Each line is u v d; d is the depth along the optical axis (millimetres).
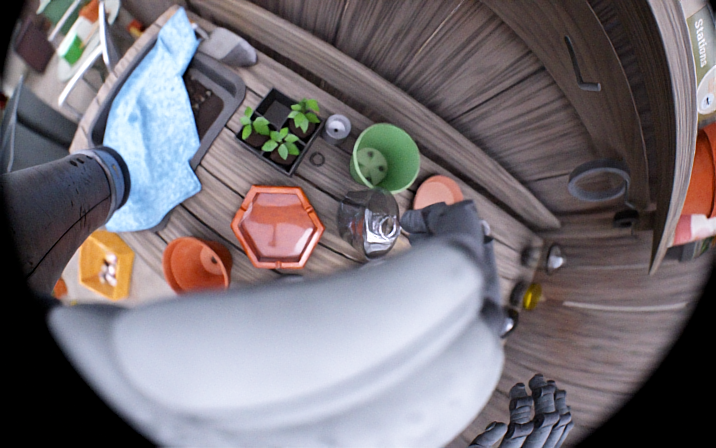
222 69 366
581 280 392
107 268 466
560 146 317
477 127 418
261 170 350
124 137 278
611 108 146
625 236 305
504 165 475
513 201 472
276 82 400
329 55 355
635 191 177
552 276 523
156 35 322
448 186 451
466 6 228
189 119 352
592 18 100
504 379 339
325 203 371
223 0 323
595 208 370
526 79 264
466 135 460
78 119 505
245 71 385
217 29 374
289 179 362
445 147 429
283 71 411
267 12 336
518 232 501
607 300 239
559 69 168
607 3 98
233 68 378
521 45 227
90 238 380
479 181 477
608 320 183
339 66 370
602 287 291
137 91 290
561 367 203
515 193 434
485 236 79
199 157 313
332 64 374
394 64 392
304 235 339
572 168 336
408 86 426
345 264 350
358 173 302
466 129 442
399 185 336
